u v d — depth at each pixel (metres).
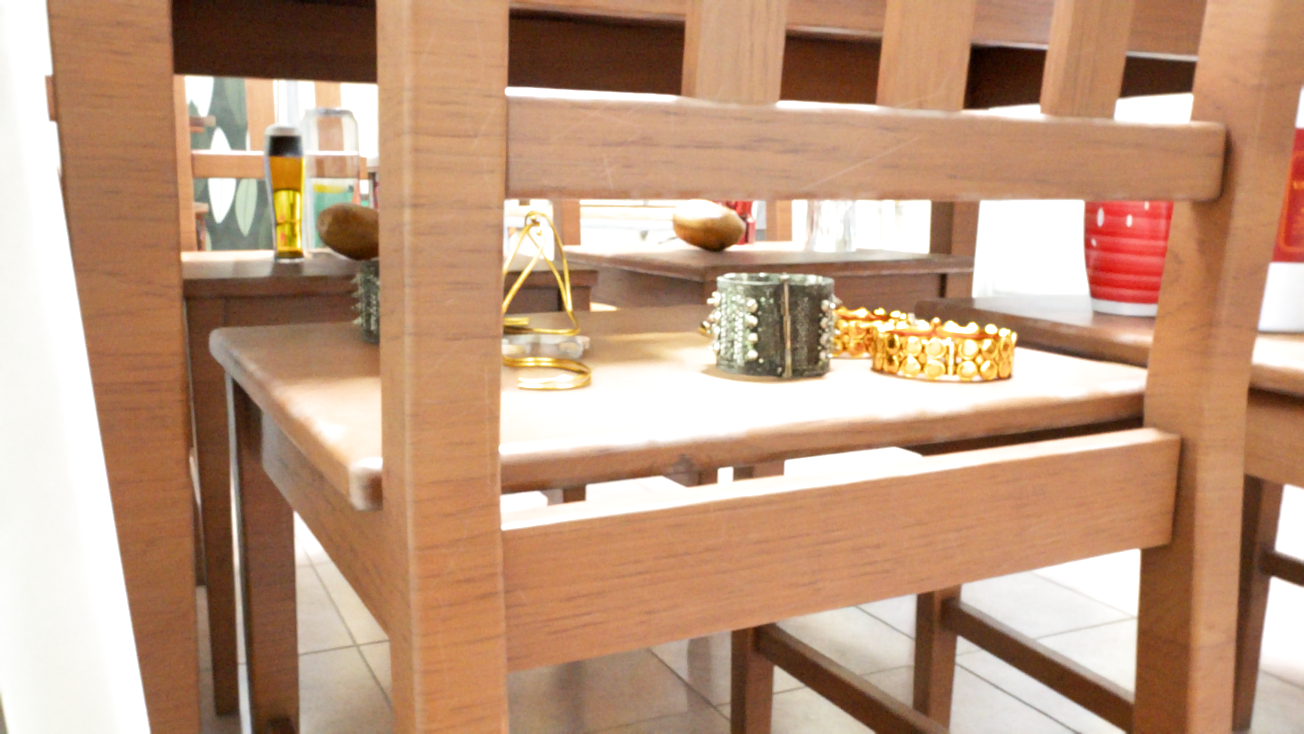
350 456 0.404
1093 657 1.334
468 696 0.377
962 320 0.903
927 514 0.476
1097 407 0.555
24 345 0.051
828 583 0.458
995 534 0.496
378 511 0.426
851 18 0.736
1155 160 0.492
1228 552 0.551
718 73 0.389
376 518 0.430
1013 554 0.504
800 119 0.406
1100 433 0.596
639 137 0.379
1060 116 0.465
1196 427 0.538
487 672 0.379
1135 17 0.839
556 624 0.404
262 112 1.460
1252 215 0.515
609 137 0.374
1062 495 0.512
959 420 0.515
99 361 0.568
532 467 0.421
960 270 1.496
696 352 0.648
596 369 0.587
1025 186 0.461
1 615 0.053
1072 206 3.641
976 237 1.594
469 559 0.372
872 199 0.429
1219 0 0.512
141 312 0.572
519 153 0.360
